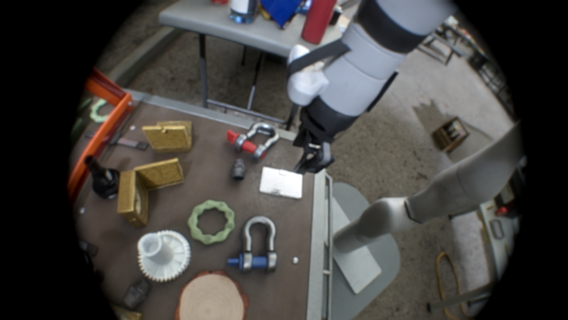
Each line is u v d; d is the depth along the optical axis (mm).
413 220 493
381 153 1617
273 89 1648
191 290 300
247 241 355
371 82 203
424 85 2803
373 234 555
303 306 342
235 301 311
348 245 680
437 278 1146
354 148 1547
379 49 174
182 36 1719
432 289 1099
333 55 191
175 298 292
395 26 149
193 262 329
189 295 295
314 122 298
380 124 1840
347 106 228
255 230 390
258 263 337
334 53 192
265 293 337
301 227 422
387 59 181
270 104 1537
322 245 413
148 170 330
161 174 355
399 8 141
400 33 153
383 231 518
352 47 186
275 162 491
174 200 374
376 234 545
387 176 1493
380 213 521
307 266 383
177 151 427
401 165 1614
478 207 902
